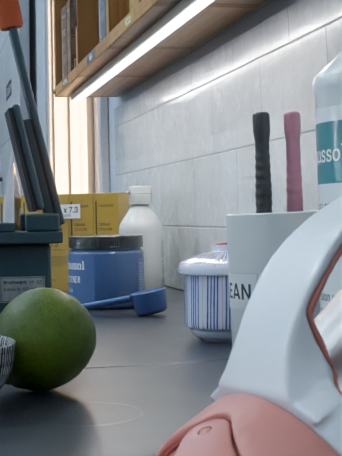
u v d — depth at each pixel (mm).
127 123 1872
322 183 609
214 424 231
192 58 1444
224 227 1247
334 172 597
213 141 1304
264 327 241
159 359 775
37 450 472
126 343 881
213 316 850
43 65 3300
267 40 1096
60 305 635
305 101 979
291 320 233
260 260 749
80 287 1215
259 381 235
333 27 909
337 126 598
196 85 1392
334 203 264
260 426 222
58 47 1963
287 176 797
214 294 853
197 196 1378
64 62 1920
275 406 227
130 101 1846
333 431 215
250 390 237
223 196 1254
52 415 561
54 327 622
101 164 2088
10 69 3881
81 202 1489
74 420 545
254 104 1139
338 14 898
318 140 619
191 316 869
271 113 1080
